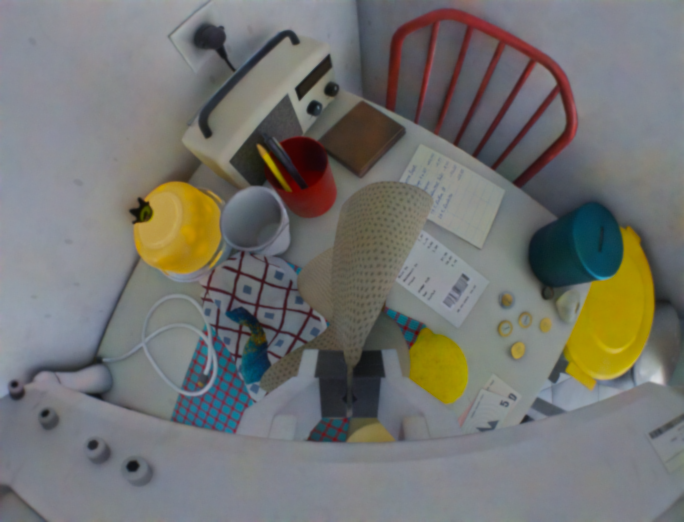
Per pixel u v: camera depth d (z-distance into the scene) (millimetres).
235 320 350
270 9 354
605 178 485
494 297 382
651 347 453
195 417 394
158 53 263
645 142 318
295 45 333
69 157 240
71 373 340
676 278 457
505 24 355
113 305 447
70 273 323
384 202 101
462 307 384
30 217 221
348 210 121
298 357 116
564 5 235
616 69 260
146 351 412
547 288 373
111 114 263
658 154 306
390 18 503
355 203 115
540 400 691
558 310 353
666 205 364
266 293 393
